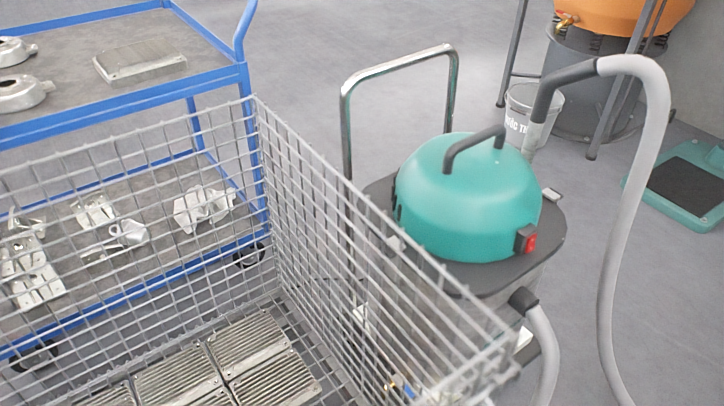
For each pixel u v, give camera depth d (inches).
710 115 100.87
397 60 44.21
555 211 46.19
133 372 53.98
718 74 96.97
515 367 27.05
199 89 49.92
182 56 51.81
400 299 46.78
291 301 60.57
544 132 94.24
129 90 48.28
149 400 49.24
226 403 49.12
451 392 24.40
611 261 47.19
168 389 50.03
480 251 40.39
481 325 44.17
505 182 39.95
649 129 38.81
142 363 54.58
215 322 58.61
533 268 41.61
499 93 107.72
